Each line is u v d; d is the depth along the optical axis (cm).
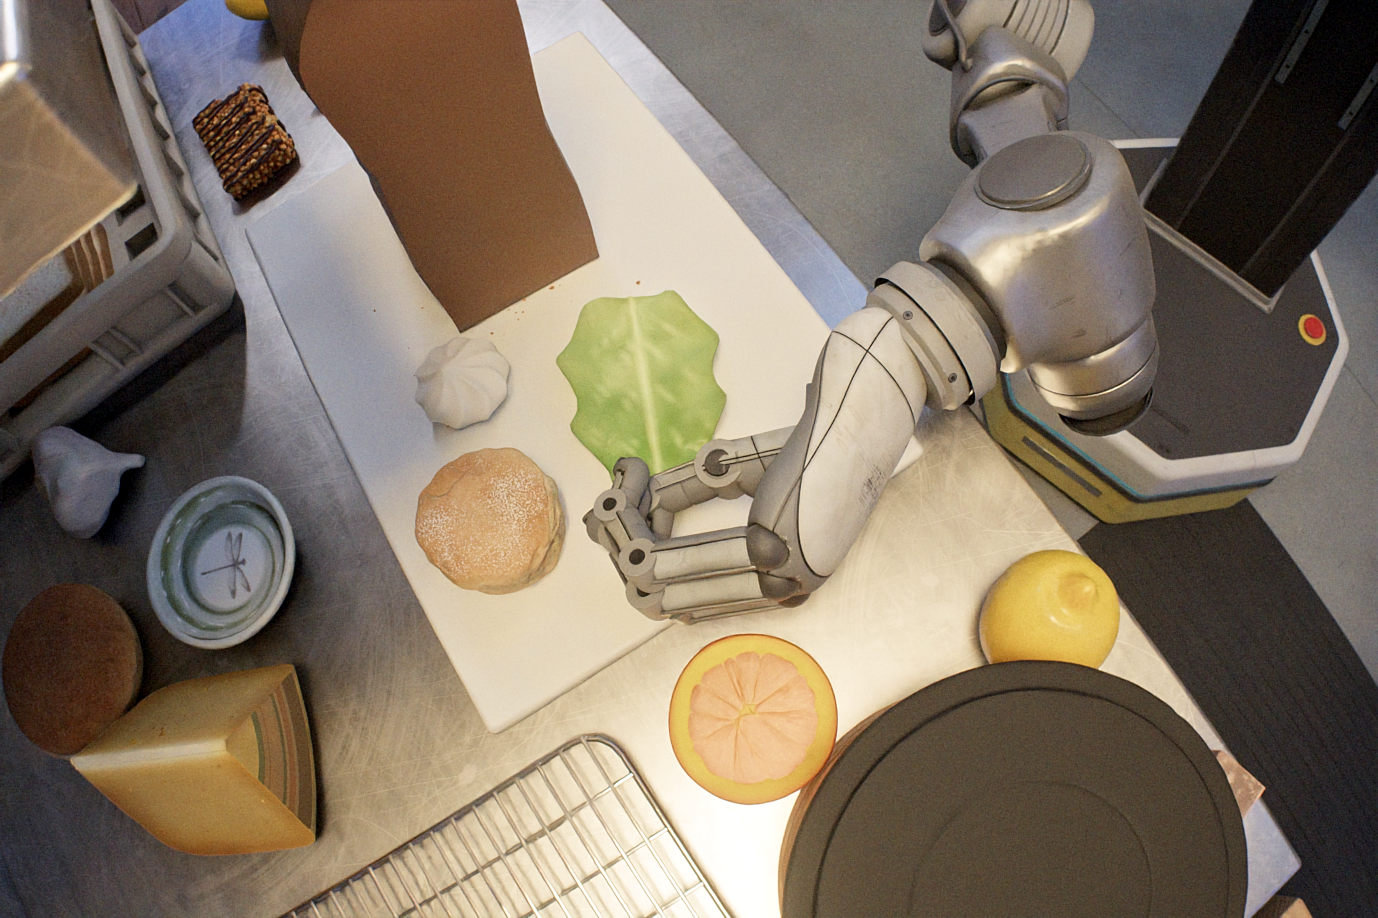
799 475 33.7
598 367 48.5
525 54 35.9
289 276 53.8
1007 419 127.4
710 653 41.2
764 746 39.6
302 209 55.6
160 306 50.7
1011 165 35.7
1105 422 42.6
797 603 37.3
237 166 57.1
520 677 43.9
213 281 51.3
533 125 39.7
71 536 48.6
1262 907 38.7
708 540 34.4
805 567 34.6
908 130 161.3
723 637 41.6
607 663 44.0
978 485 46.0
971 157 56.8
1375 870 105.7
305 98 60.8
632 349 48.8
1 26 8.7
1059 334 36.0
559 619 44.7
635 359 48.6
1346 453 131.0
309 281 53.5
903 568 45.0
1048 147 35.2
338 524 49.0
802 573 34.8
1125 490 117.1
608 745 42.0
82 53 11.1
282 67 62.3
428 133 36.8
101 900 42.4
